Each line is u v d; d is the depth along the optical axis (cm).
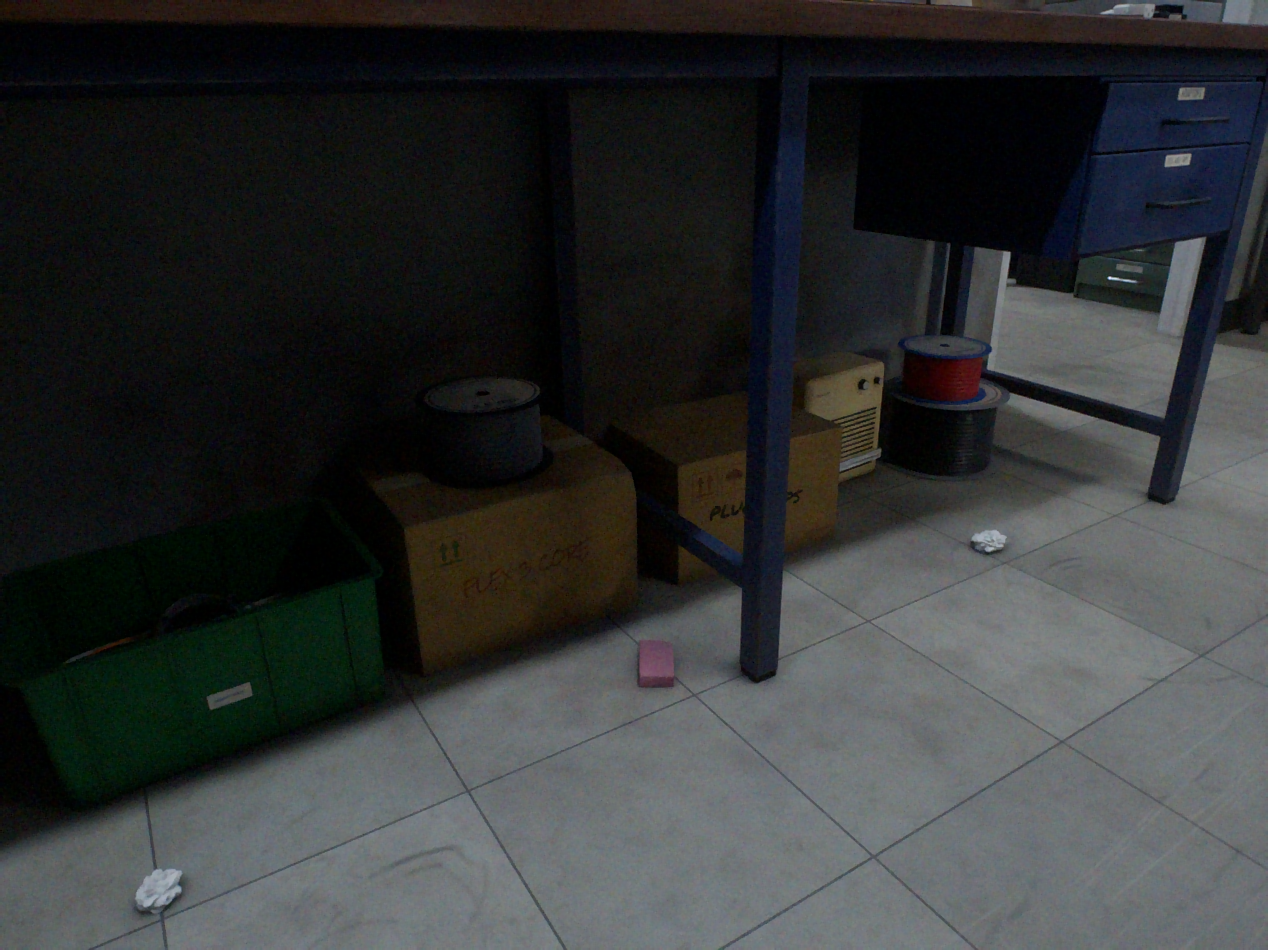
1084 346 276.1
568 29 73.5
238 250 124.3
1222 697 115.4
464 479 126.9
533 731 112.4
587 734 111.6
